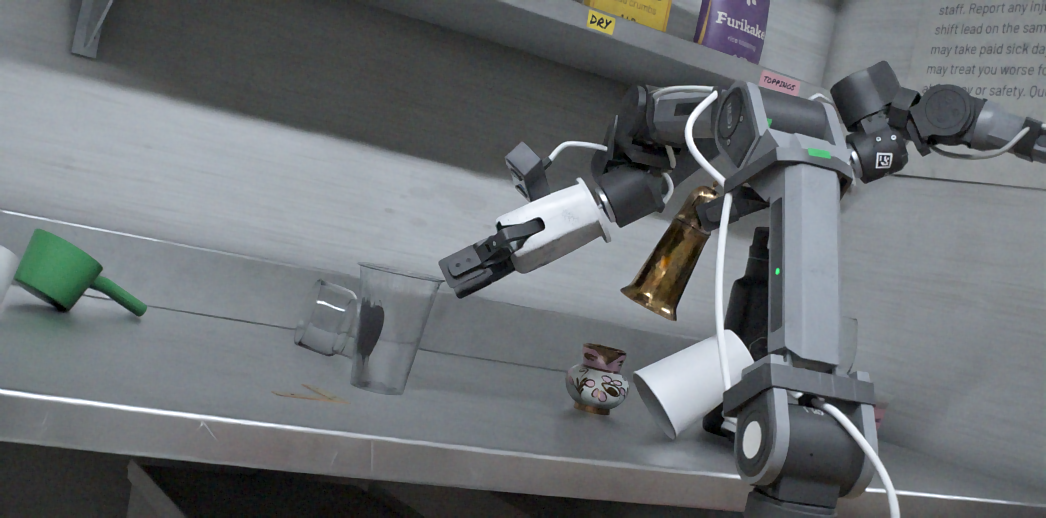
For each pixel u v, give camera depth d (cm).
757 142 96.5
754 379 87.7
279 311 170.7
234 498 152.9
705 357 139.3
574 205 126.6
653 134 124.1
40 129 154.8
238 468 173.1
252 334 156.1
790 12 214.7
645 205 128.9
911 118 135.4
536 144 191.8
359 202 178.0
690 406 137.8
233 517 143.9
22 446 157.8
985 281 183.1
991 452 176.7
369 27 175.8
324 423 104.0
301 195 173.5
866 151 136.0
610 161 132.1
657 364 140.5
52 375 98.0
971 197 188.0
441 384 147.2
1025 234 178.6
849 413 88.7
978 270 184.5
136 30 159.5
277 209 171.9
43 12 153.4
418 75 180.5
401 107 179.7
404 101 179.8
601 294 201.0
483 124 186.8
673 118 118.7
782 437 84.0
